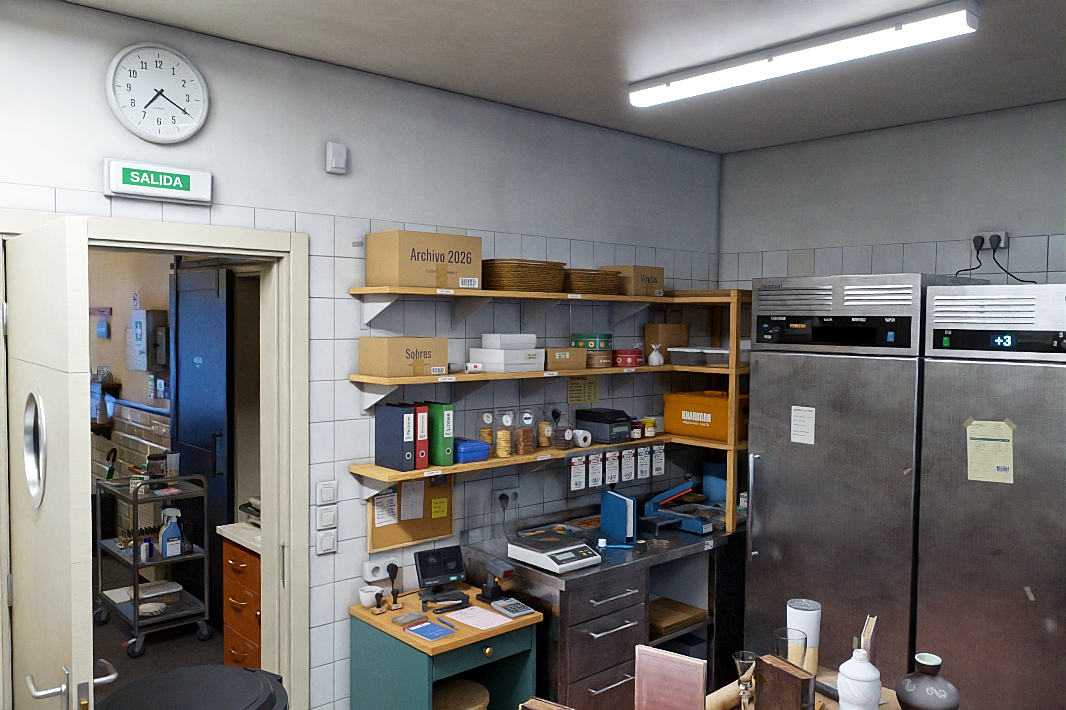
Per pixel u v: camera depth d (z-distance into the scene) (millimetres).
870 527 3290
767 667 1857
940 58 2908
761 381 3636
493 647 3008
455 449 3246
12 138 2397
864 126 3932
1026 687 2893
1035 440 2856
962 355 3027
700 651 3743
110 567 6169
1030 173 3514
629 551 3461
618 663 3314
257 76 2869
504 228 3628
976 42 2738
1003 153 3589
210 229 2766
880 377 3248
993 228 3624
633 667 3377
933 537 3113
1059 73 3066
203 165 2759
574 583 3101
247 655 3642
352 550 3188
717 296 3920
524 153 3687
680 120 3856
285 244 2943
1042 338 2835
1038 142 3490
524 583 3249
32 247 2059
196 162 2744
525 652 3162
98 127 2545
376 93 3181
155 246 2666
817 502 3454
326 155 3043
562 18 2563
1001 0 2380
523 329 3721
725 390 4652
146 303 5922
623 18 2557
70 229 1754
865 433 3297
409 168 3292
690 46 2811
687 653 3724
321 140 3037
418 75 3186
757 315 3645
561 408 3898
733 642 3877
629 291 3848
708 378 4647
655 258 4304
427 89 3334
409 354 3041
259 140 2883
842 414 3365
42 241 1956
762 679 1871
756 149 4476
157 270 5743
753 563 3685
